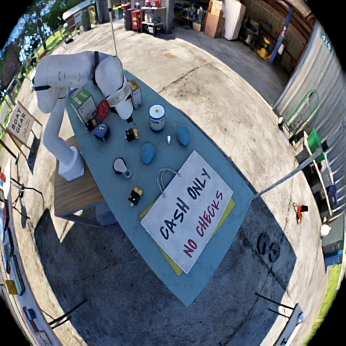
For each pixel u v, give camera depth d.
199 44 2.755
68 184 0.540
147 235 0.449
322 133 0.999
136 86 0.554
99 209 0.971
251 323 0.798
